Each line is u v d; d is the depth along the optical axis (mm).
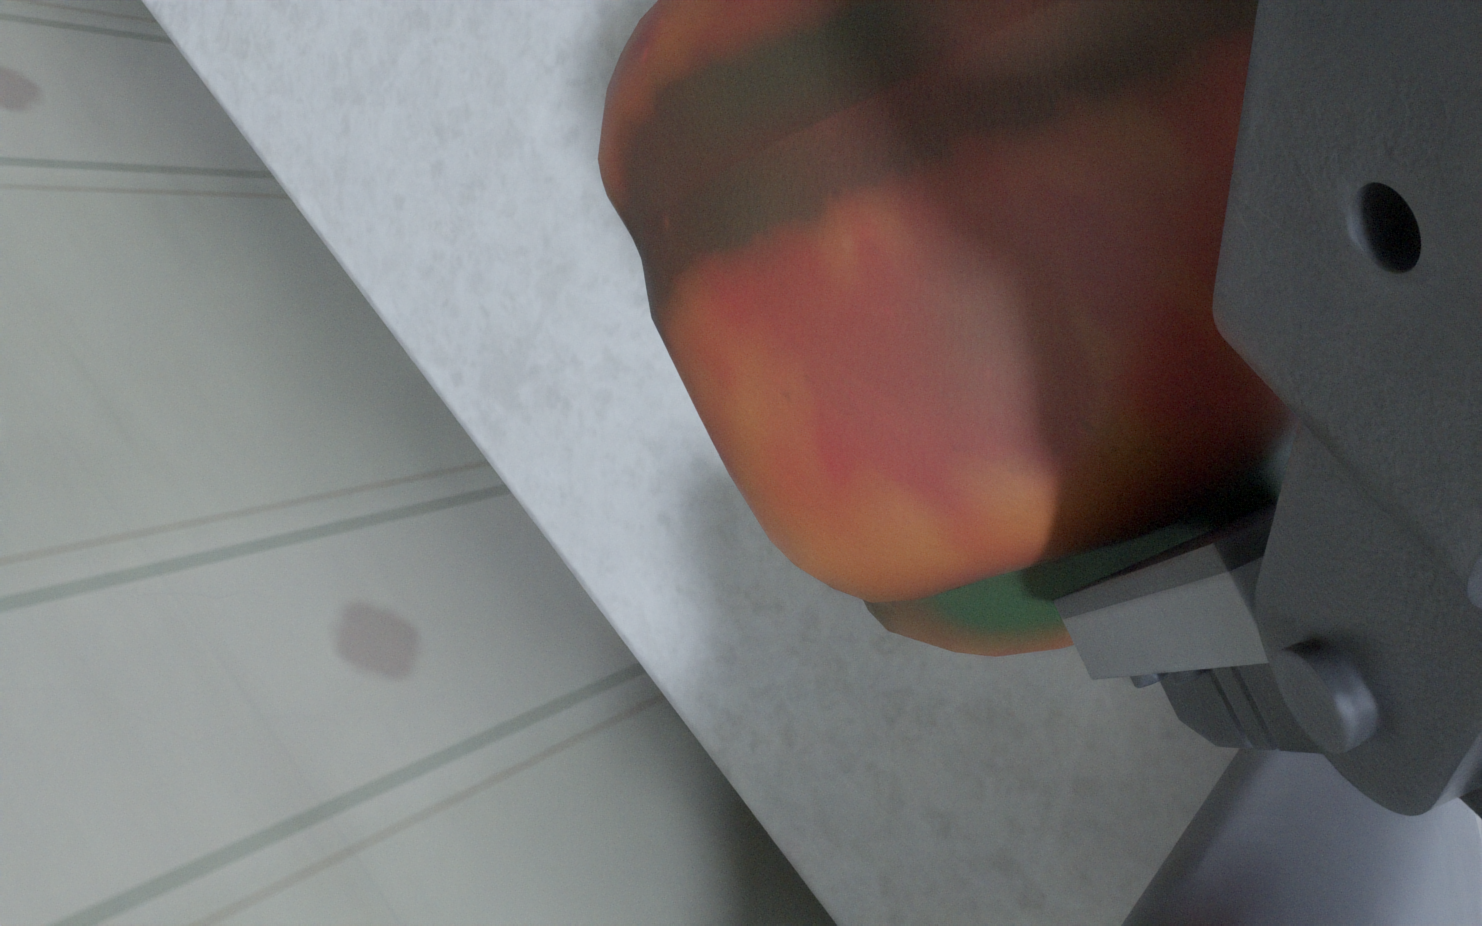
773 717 186
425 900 168
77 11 259
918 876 177
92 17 261
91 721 158
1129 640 84
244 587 186
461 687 197
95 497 181
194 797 159
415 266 213
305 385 223
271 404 215
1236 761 128
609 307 192
